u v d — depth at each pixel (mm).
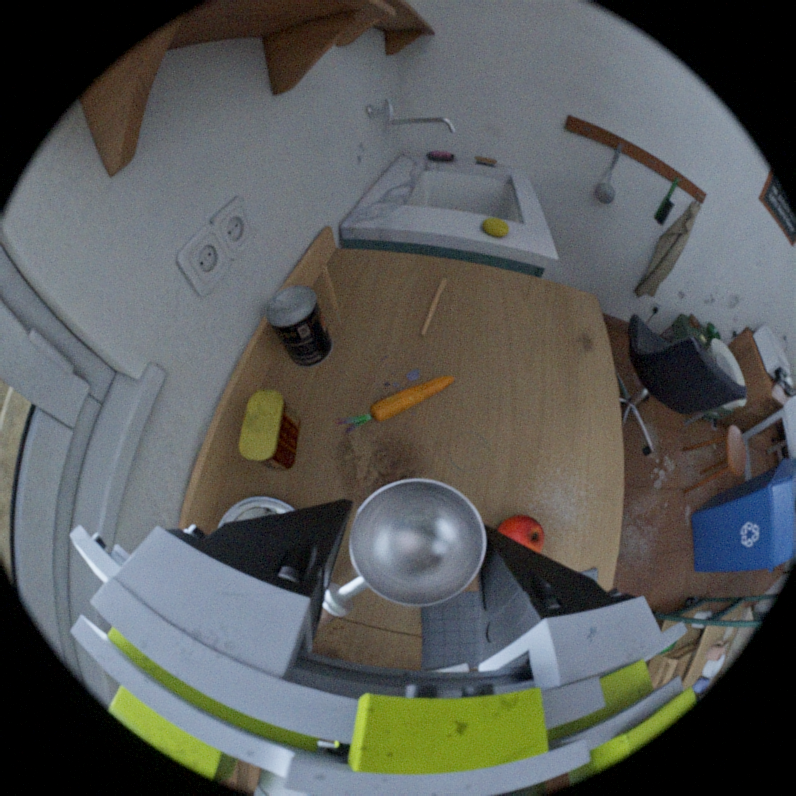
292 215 470
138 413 227
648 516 1001
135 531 219
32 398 98
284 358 502
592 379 455
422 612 303
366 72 450
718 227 565
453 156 940
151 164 146
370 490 391
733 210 402
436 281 577
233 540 57
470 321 522
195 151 195
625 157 641
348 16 113
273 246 448
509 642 52
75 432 175
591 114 543
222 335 382
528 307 538
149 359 249
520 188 805
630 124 475
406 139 956
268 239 427
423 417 439
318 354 473
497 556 83
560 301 547
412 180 817
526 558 80
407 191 768
